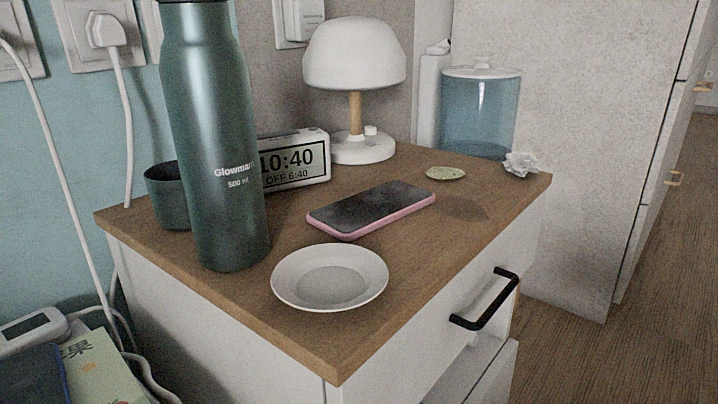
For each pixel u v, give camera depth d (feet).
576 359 3.198
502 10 3.192
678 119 3.074
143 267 1.594
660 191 3.854
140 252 1.499
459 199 1.742
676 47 2.627
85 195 1.732
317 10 2.223
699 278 4.085
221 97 1.084
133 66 1.729
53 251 1.694
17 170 1.536
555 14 2.980
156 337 1.796
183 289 1.413
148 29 1.734
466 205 1.690
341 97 2.768
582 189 3.266
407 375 1.289
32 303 1.684
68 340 1.586
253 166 1.222
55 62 1.541
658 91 2.759
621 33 2.779
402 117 3.379
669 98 2.794
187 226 1.522
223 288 1.229
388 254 1.378
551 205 3.462
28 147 1.544
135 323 1.929
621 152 3.013
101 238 1.825
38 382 1.269
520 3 3.098
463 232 1.500
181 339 1.600
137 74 1.767
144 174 1.500
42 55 1.506
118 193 1.831
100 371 1.346
